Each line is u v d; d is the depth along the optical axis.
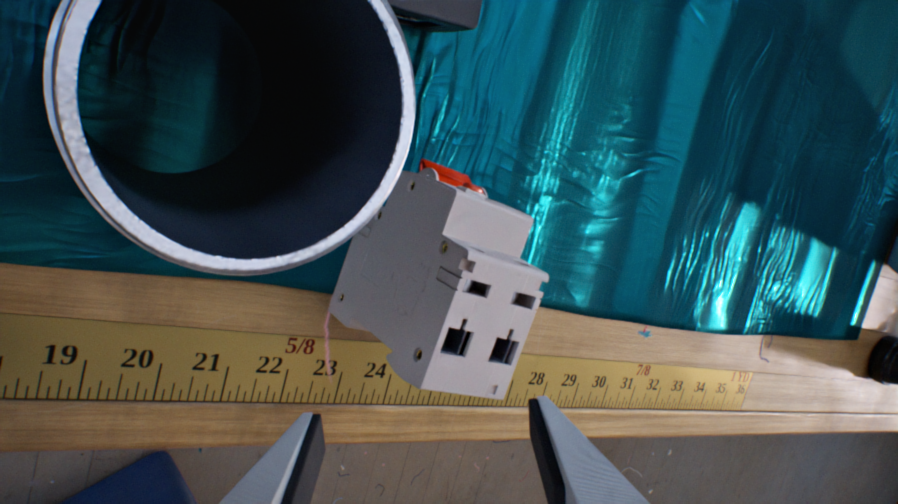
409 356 0.218
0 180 0.203
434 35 0.270
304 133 0.194
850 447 2.841
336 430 0.295
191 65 0.224
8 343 0.217
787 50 0.398
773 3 0.379
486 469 1.673
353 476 1.453
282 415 0.278
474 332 0.214
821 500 2.821
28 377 0.222
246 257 0.135
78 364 0.230
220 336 0.255
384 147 0.149
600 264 0.358
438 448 1.567
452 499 1.636
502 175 0.307
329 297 0.276
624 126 0.341
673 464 2.131
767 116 0.404
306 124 0.194
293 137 0.200
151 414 0.248
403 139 0.145
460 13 0.236
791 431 0.529
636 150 0.350
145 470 1.135
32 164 0.206
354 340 0.288
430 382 0.210
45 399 0.228
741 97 0.386
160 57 0.218
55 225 0.214
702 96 0.368
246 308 0.257
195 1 0.219
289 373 0.275
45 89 0.117
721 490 2.341
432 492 1.593
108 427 0.241
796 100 0.416
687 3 0.343
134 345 0.238
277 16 0.187
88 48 0.206
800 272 0.473
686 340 0.421
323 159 0.175
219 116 0.233
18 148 0.203
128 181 0.174
